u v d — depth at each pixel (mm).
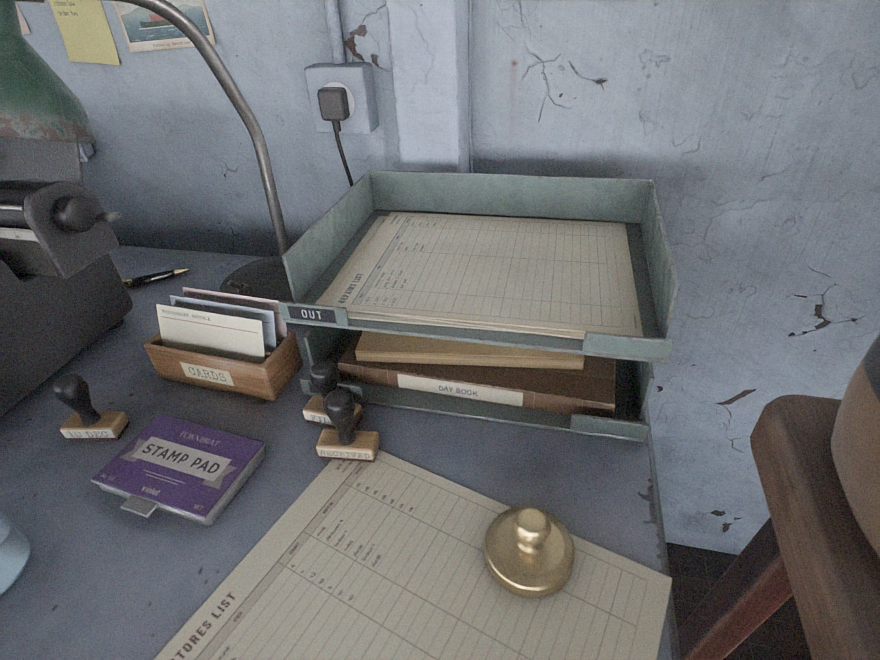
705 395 881
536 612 335
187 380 533
